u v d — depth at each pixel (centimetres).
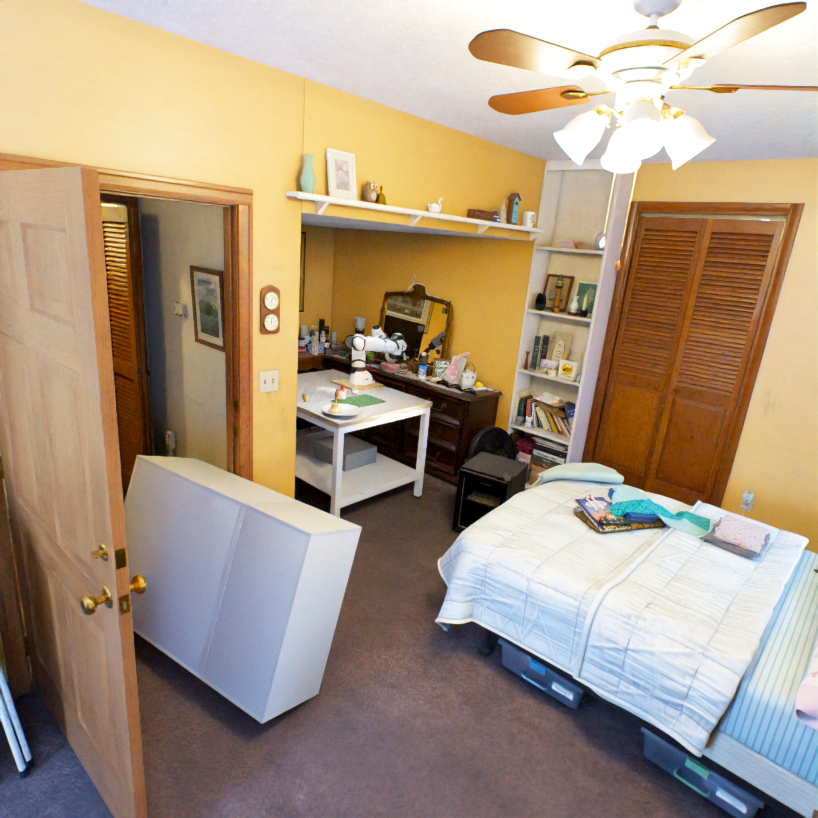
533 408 467.4
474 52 132.6
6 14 170.9
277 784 199.3
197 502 242.2
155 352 382.4
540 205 420.5
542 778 210.3
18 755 190.3
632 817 198.4
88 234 116.8
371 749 216.2
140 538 257.8
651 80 144.4
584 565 245.1
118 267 350.9
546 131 316.5
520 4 158.0
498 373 471.2
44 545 181.3
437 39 190.1
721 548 264.2
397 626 286.8
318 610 225.5
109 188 203.2
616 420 436.6
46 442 160.7
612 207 383.8
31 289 147.6
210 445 348.3
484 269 464.0
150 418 404.2
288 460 302.0
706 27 162.6
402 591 316.0
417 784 203.7
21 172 135.7
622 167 165.9
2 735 208.9
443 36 187.0
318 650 232.4
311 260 571.5
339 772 205.7
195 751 209.1
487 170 364.3
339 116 269.3
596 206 416.8
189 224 321.3
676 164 150.5
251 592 220.7
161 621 244.0
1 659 218.7
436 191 333.5
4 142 178.5
